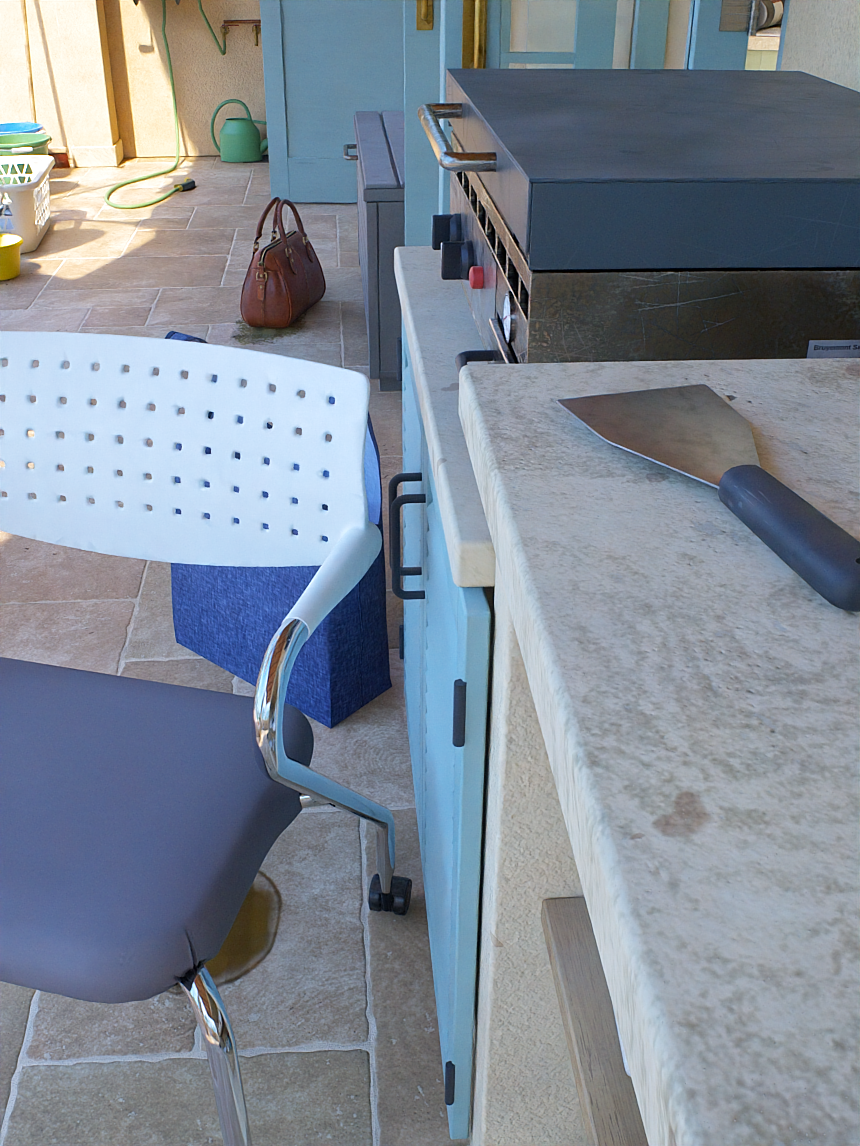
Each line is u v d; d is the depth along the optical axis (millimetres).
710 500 588
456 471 938
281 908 1528
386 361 3059
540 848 903
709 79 1282
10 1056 1324
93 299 3836
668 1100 298
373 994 1409
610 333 873
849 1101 292
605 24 2463
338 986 1418
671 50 2557
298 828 1661
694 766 408
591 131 972
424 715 1353
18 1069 1310
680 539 552
